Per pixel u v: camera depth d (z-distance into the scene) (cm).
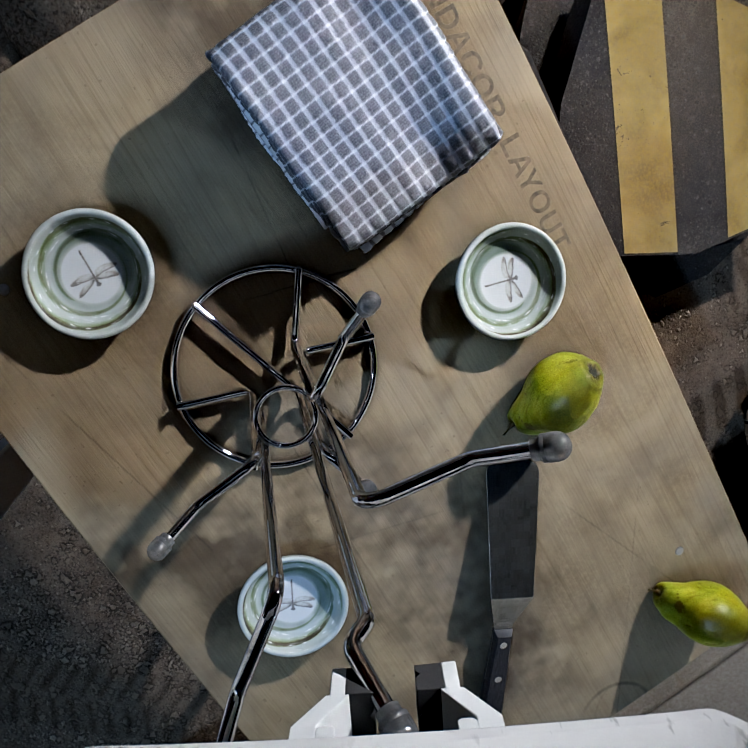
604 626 68.3
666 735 18.0
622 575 67.5
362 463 60.1
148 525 57.7
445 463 26.9
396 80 47.7
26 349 53.1
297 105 46.7
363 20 46.7
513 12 123.0
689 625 64.1
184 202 53.1
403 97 48.3
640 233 114.3
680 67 109.9
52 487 55.6
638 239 114.4
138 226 52.9
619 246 114.1
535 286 58.8
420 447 60.8
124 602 142.4
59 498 55.9
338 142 48.1
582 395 54.4
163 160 52.2
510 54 55.4
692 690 98.2
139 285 52.5
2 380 53.2
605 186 111.6
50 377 53.9
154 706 148.4
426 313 58.4
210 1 50.6
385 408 59.5
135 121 51.3
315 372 57.7
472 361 60.1
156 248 53.4
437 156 50.1
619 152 110.8
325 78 46.7
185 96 51.6
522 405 58.2
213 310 55.2
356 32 46.7
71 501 56.1
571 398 54.5
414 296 58.0
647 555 67.5
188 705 149.8
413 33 46.8
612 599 67.8
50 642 141.2
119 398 55.2
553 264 57.8
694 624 63.5
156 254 53.5
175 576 59.0
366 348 58.1
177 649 60.4
